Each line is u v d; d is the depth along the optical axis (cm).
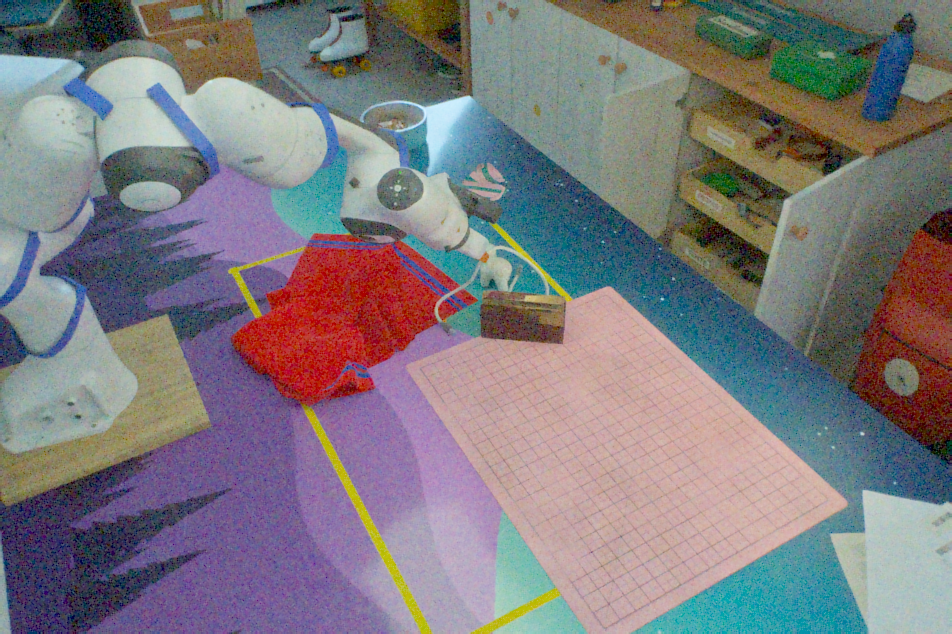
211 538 113.3
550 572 107.5
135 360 139.8
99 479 122.0
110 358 127.8
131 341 143.7
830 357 238.8
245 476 121.7
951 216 197.3
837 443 123.6
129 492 119.9
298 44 439.9
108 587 107.8
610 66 257.0
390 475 121.1
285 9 483.4
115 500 118.9
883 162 191.1
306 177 105.7
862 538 110.0
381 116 205.7
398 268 157.0
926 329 188.1
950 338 184.6
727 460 121.3
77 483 121.5
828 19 245.7
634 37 240.7
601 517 114.0
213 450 125.8
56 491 120.4
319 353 135.9
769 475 118.9
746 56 222.8
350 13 404.3
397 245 166.5
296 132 101.0
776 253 182.0
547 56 285.5
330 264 157.5
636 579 106.3
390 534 113.0
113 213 180.2
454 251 165.4
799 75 206.9
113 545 112.9
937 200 219.9
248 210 179.7
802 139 233.0
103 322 150.8
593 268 159.7
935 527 111.0
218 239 171.1
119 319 151.3
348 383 134.9
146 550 112.1
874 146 184.4
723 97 242.6
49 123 89.6
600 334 144.1
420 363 139.5
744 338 142.6
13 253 106.1
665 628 101.2
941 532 110.3
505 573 107.8
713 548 109.6
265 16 475.1
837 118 195.5
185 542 112.9
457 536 112.5
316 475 121.5
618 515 114.2
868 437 124.3
